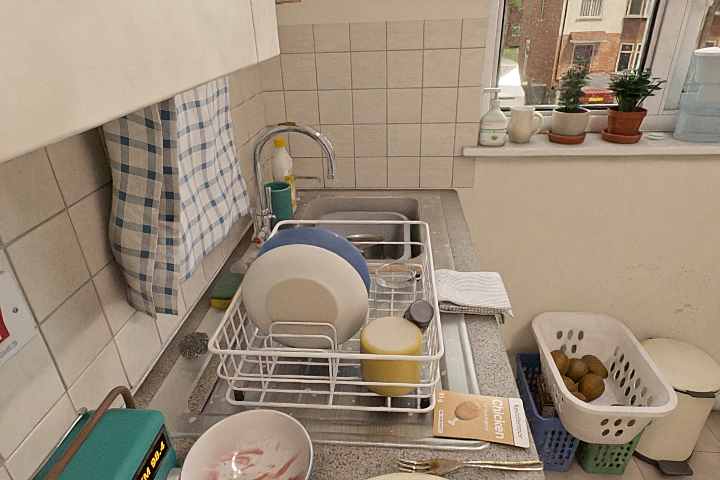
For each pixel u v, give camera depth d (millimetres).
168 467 505
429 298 780
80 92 133
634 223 1444
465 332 801
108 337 648
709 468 1531
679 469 1484
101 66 142
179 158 725
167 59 182
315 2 1233
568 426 1343
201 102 764
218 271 1022
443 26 1233
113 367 660
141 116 533
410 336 646
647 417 1228
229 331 833
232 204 937
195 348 754
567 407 1300
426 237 884
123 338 684
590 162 1367
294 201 1295
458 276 943
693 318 1586
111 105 147
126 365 692
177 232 643
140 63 163
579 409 1221
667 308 1576
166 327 810
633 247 1482
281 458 572
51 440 543
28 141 114
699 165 1344
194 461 532
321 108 1363
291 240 708
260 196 1063
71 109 129
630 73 1329
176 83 190
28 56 114
